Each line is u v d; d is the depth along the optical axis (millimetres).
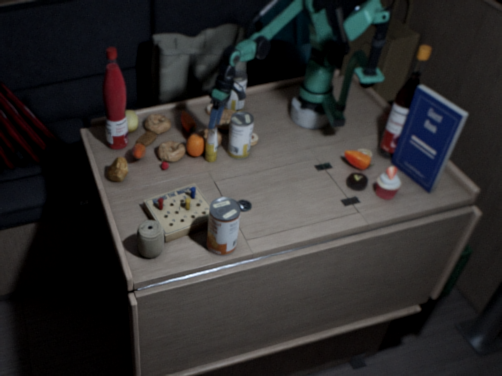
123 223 1483
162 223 1438
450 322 2125
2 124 1947
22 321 2233
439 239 1532
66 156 2156
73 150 2186
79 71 2264
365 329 1891
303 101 1726
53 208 2043
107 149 1715
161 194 1517
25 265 2215
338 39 2499
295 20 2230
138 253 1405
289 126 1748
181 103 1841
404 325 2126
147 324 1428
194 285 1372
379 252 1495
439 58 2090
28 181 2066
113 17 2161
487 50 1871
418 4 2142
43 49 2164
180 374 1623
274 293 1490
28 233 2106
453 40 2007
